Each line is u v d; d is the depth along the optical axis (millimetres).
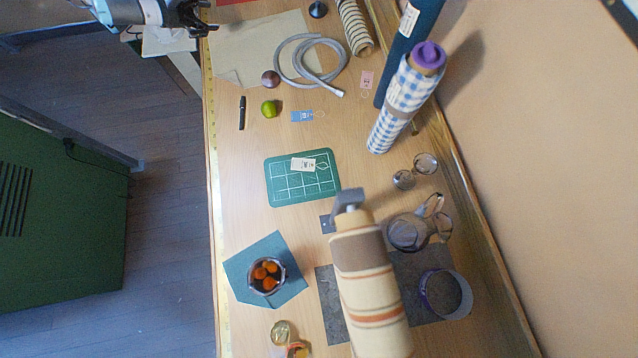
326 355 639
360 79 914
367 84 905
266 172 797
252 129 852
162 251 1586
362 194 377
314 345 647
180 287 1517
